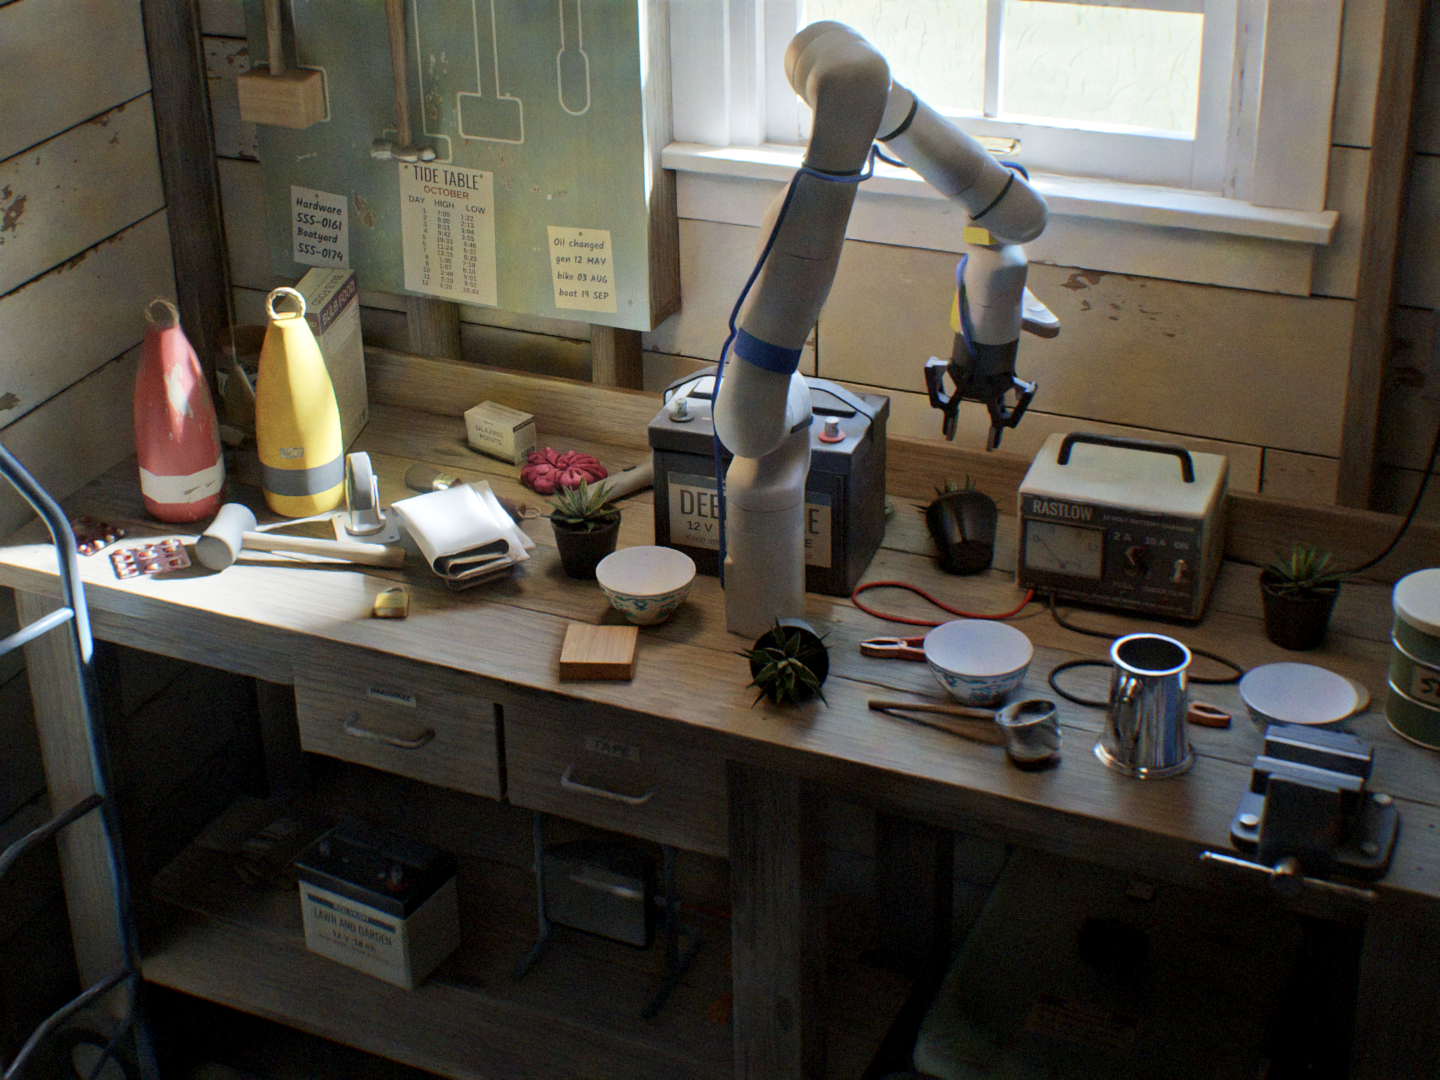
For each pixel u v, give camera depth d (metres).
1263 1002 2.691
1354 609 2.697
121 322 3.389
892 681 2.607
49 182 3.197
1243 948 2.747
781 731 2.525
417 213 3.211
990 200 2.538
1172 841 2.319
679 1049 3.031
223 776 3.827
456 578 2.809
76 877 3.220
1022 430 3.019
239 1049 3.406
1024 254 2.636
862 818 3.395
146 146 3.383
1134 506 2.650
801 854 2.598
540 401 3.233
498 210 3.145
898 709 2.535
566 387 3.202
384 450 3.230
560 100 3.029
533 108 3.054
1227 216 2.723
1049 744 2.418
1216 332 2.839
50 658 3.062
